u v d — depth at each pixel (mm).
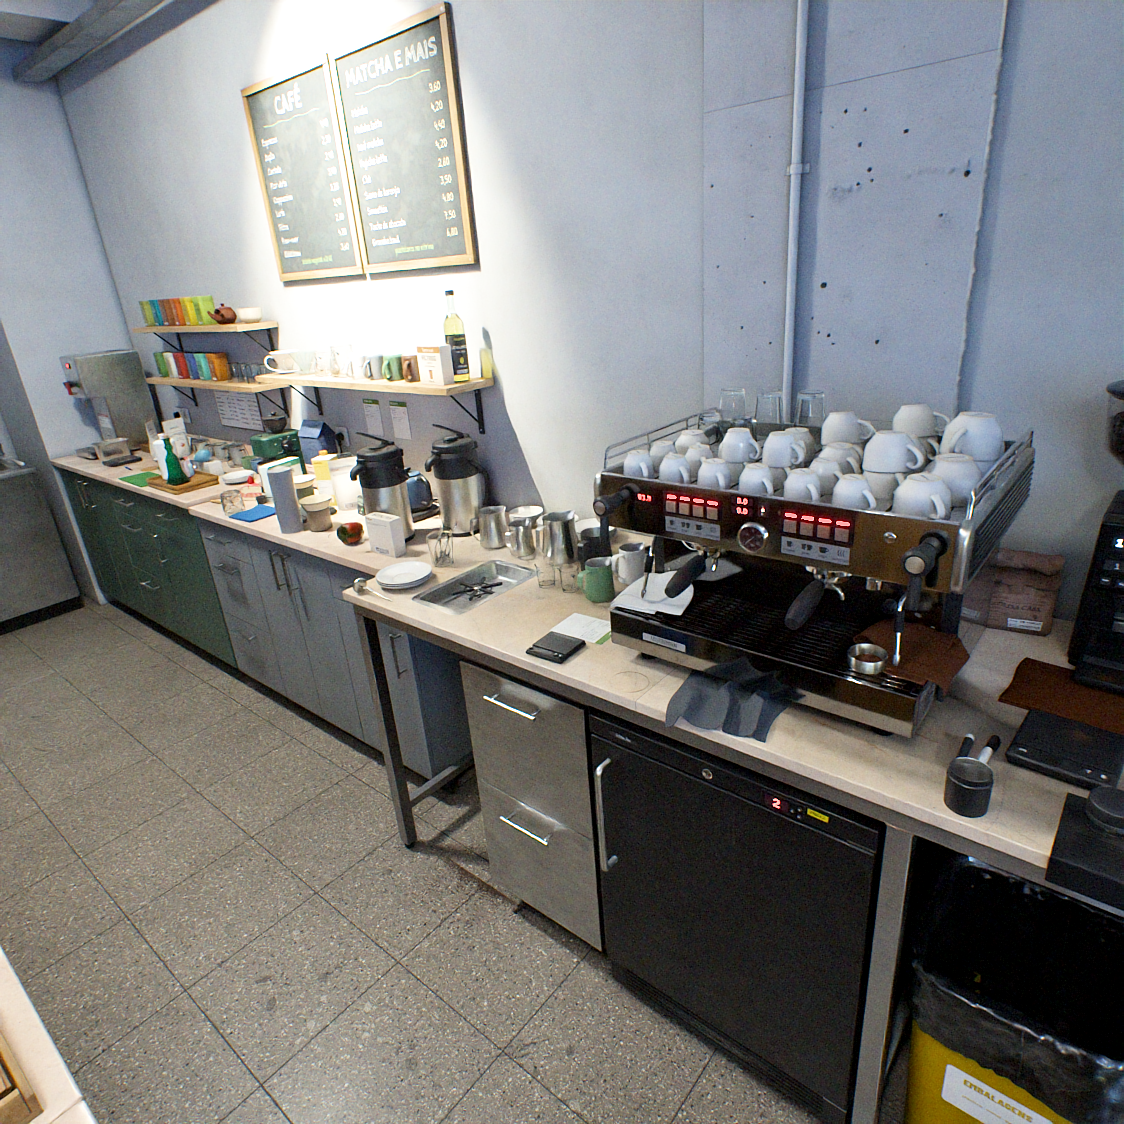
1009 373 1507
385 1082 1671
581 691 1527
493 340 2415
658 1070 1651
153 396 4362
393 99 2330
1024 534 1589
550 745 1677
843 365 1702
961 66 1378
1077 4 1260
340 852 2359
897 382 1638
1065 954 1362
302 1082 1685
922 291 1545
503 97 2073
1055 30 1289
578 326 2173
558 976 1889
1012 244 1431
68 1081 735
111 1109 1660
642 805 1523
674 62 1733
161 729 3113
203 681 3475
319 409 3224
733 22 1608
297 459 3075
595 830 1694
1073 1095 1090
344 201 2647
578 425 2302
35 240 3870
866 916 1243
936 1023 1223
